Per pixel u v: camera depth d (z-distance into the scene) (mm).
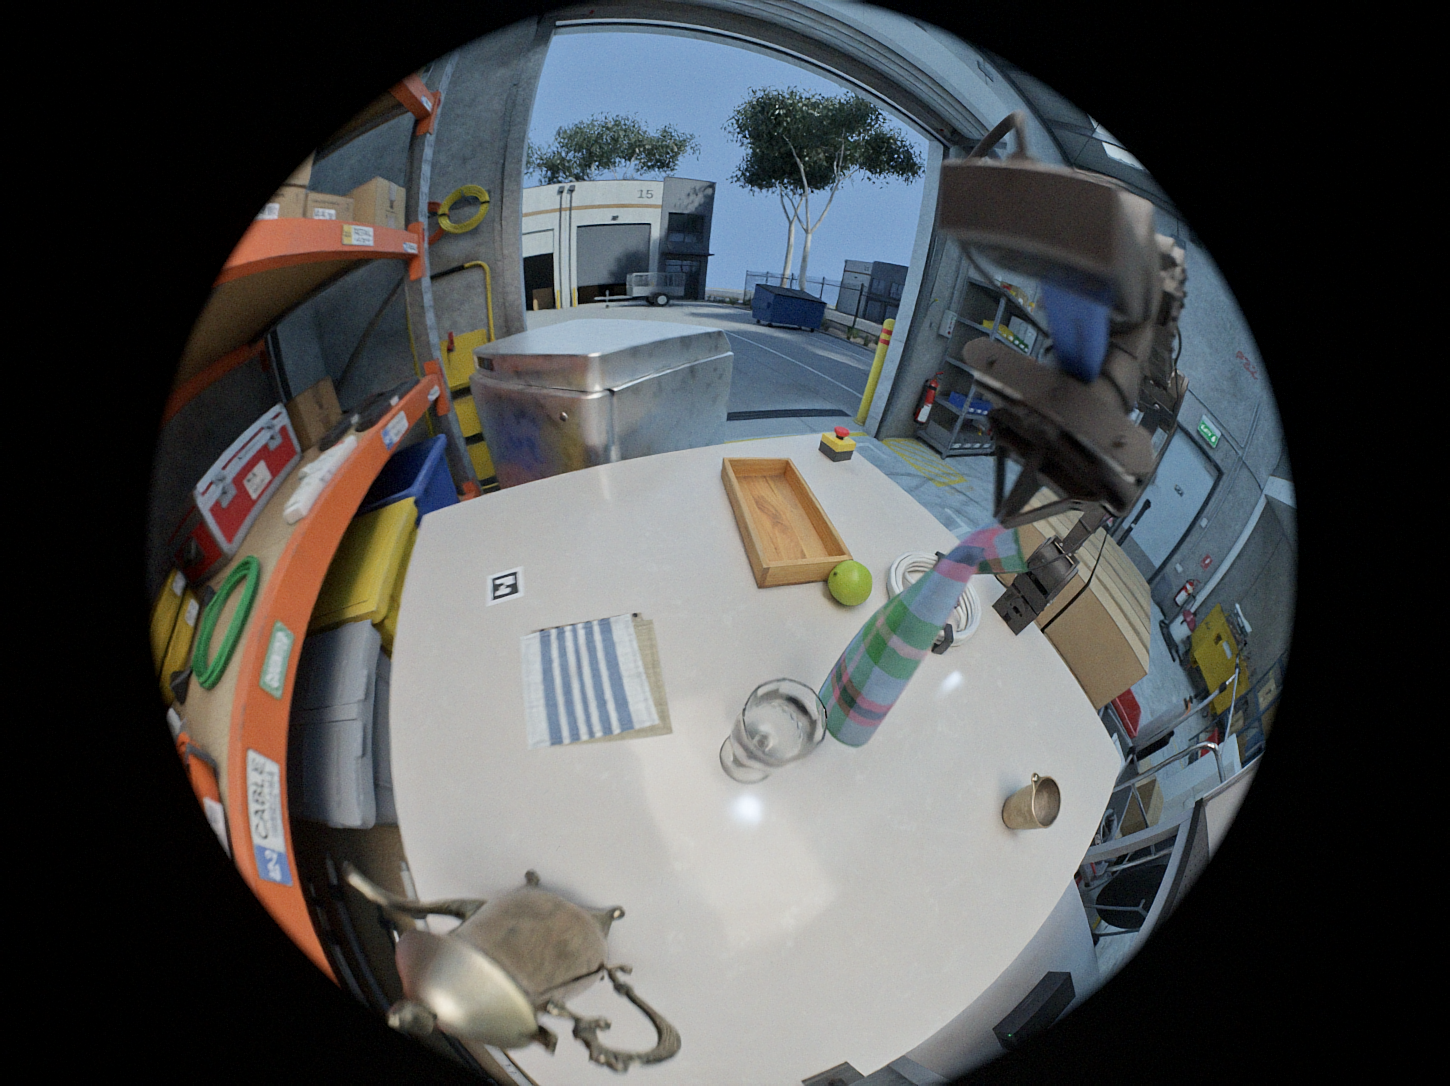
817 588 519
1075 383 73
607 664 396
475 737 299
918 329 1959
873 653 223
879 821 278
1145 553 1951
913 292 1791
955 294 1825
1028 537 825
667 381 818
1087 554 742
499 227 752
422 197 278
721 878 235
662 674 399
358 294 545
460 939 51
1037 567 390
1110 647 534
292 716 201
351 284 476
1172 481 1336
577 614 445
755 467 695
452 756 273
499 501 602
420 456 885
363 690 310
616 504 619
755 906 211
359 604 413
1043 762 295
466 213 607
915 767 323
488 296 960
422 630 380
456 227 589
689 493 661
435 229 578
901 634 198
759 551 491
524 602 446
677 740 343
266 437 223
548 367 640
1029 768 294
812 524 610
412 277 472
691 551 551
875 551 594
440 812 218
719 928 191
